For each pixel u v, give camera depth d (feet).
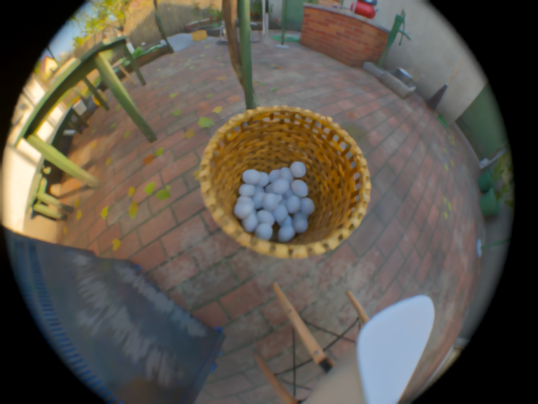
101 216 2.232
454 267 1.482
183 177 2.526
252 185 2.033
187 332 1.137
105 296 0.801
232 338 1.531
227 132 1.243
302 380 1.162
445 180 2.449
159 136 2.992
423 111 3.936
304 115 1.312
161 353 0.666
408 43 3.126
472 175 2.575
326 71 4.303
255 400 0.992
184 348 0.875
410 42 2.971
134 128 3.232
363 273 1.826
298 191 1.847
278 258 1.995
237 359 1.380
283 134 1.643
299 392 1.041
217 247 2.064
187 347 0.910
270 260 1.987
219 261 1.986
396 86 3.921
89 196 2.431
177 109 3.375
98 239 2.034
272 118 1.438
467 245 1.583
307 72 4.147
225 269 1.942
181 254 2.015
